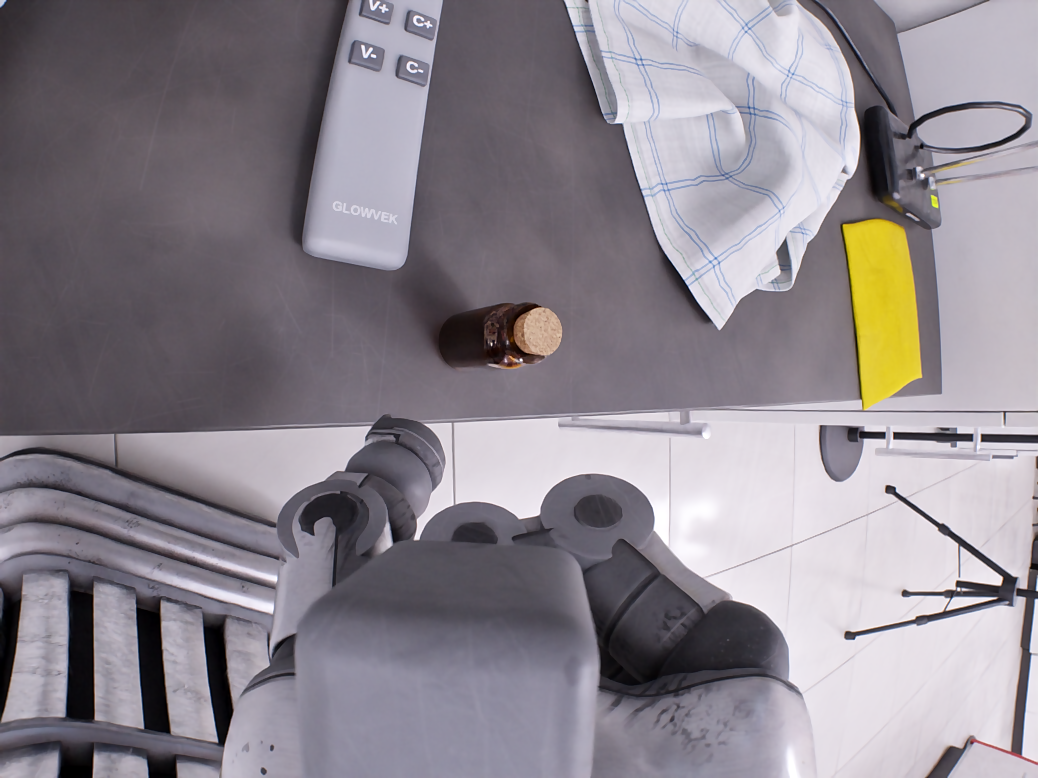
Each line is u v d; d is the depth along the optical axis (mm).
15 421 165
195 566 505
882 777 1953
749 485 1305
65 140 173
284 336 224
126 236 189
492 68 280
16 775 235
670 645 103
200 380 205
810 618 1486
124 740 280
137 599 444
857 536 1641
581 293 309
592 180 315
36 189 168
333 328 236
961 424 640
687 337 355
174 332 200
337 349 236
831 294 463
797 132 359
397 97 235
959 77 607
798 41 391
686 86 324
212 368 208
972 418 629
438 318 262
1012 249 579
